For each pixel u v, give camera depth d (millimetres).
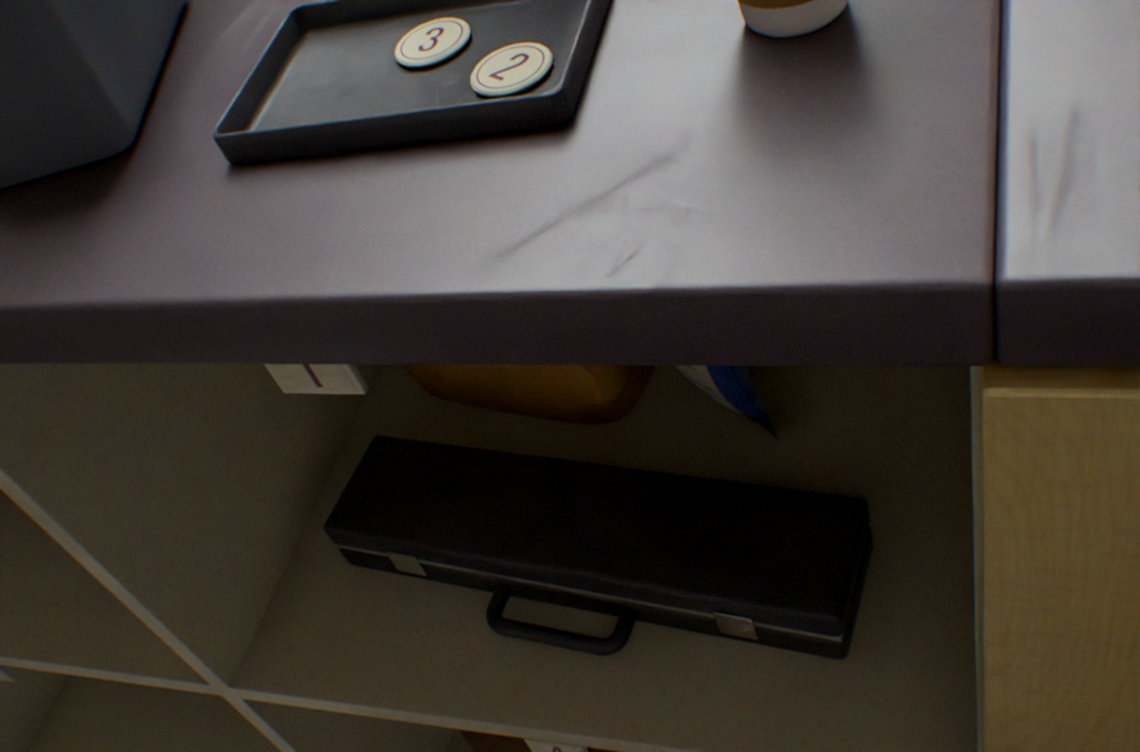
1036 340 350
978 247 348
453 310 412
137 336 480
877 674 714
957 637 715
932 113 397
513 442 936
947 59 415
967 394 837
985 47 413
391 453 888
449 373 939
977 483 435
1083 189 352
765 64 446
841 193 383
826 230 373
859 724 696
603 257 396
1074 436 372
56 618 952
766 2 439
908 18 439
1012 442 382
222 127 507
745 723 717
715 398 833
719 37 468
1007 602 458
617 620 772
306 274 440
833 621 689
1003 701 522
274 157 499
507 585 816
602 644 760
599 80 473
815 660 732
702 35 473
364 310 426
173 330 469
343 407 993
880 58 427
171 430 789
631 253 393
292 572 911
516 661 796
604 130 448
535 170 443
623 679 763
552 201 426
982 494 410
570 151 445
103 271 484
